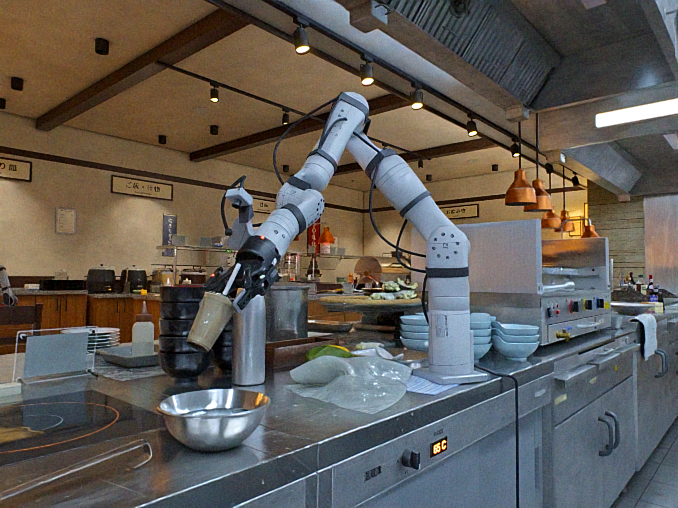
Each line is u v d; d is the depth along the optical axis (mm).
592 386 1772
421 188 1168
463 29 2165
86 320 5876
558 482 1472
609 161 4684
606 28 2462
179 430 619
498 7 2190
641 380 2367
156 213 7061
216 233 7819
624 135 3369
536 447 1378
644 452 2381
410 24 1882
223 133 6468
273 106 5436
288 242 980
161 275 6640
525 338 1367
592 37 2555
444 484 951
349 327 2085
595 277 2246
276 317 1487
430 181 9567
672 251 5489
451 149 6892
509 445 1238
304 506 662
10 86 4912
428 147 7091
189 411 718
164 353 1044
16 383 964
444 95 3402
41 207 5945
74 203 6229
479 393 1062
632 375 2285
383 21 1740
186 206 7427
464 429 1007
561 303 1705
